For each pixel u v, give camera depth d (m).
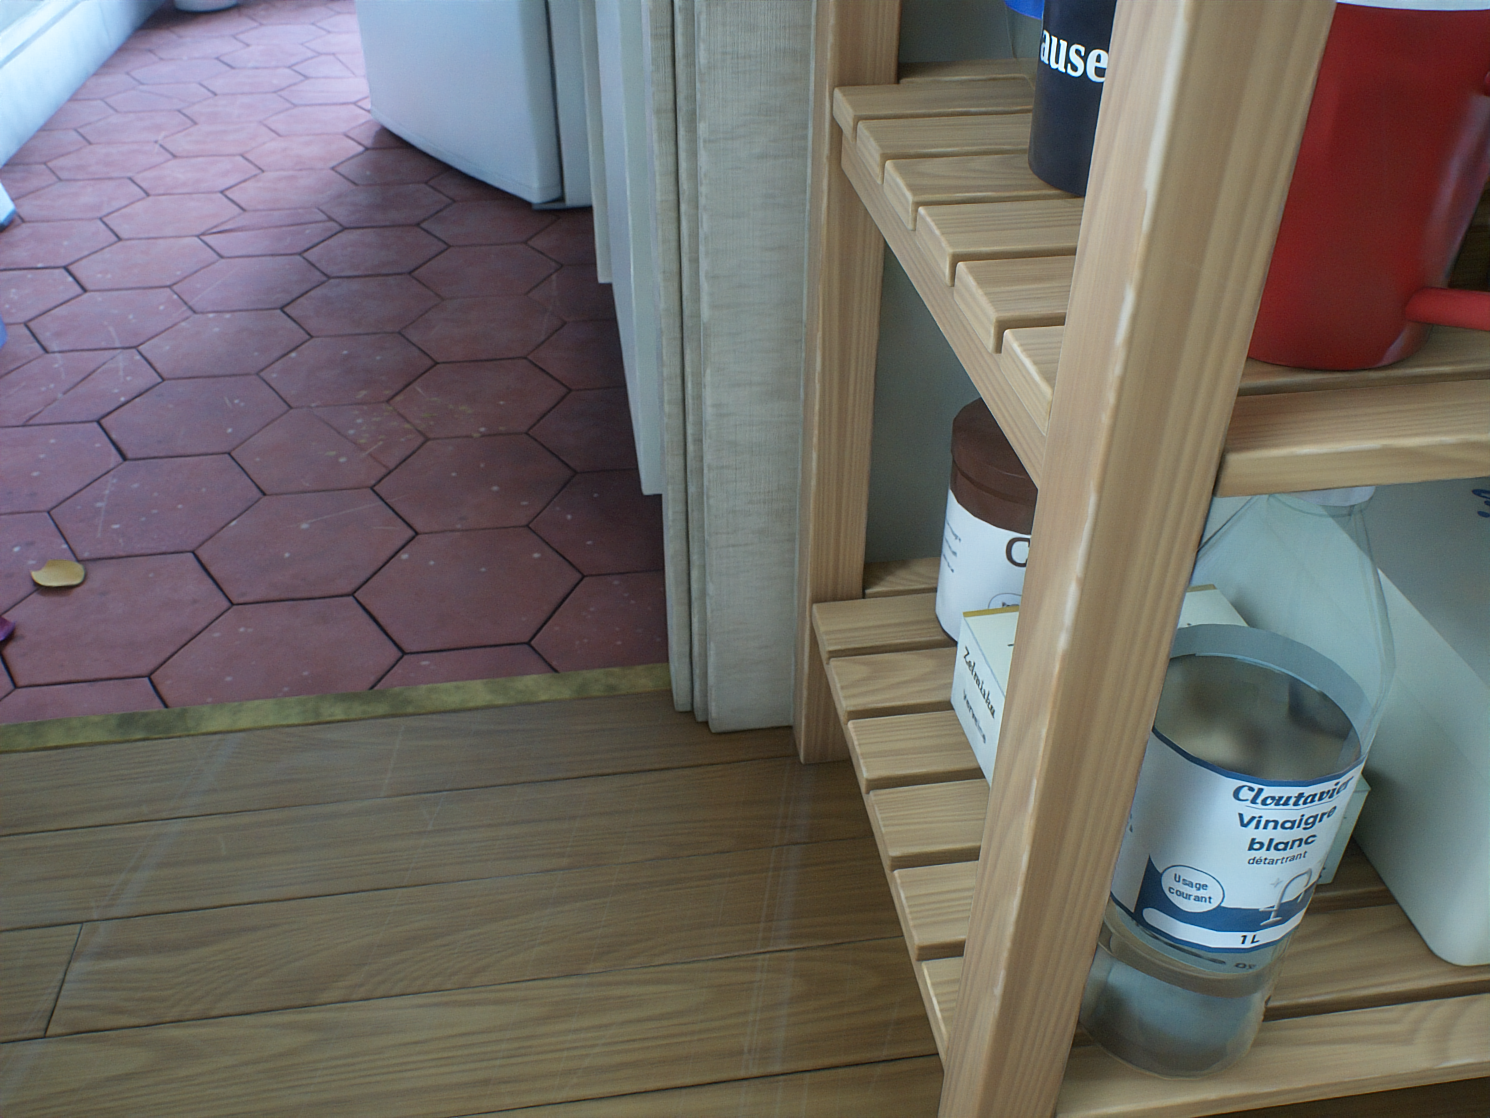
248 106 2.035
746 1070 0.665
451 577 1.014
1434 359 0.364
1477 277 0.411
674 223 0.682
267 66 2.226
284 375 1.292
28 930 0.737
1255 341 0.358
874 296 0.655
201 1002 0.698
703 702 0.867
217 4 2.541
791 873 0.771
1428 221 0.331
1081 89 0.449
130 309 1.419
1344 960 0.554
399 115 1.836
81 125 1.955
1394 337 0.352
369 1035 0.681
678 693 0.875
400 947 0.727
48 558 1.035
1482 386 0.351
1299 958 0.555
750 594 0.801
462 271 1.505
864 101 0.566
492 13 1.541
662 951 0.725
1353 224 0.331
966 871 0.594
